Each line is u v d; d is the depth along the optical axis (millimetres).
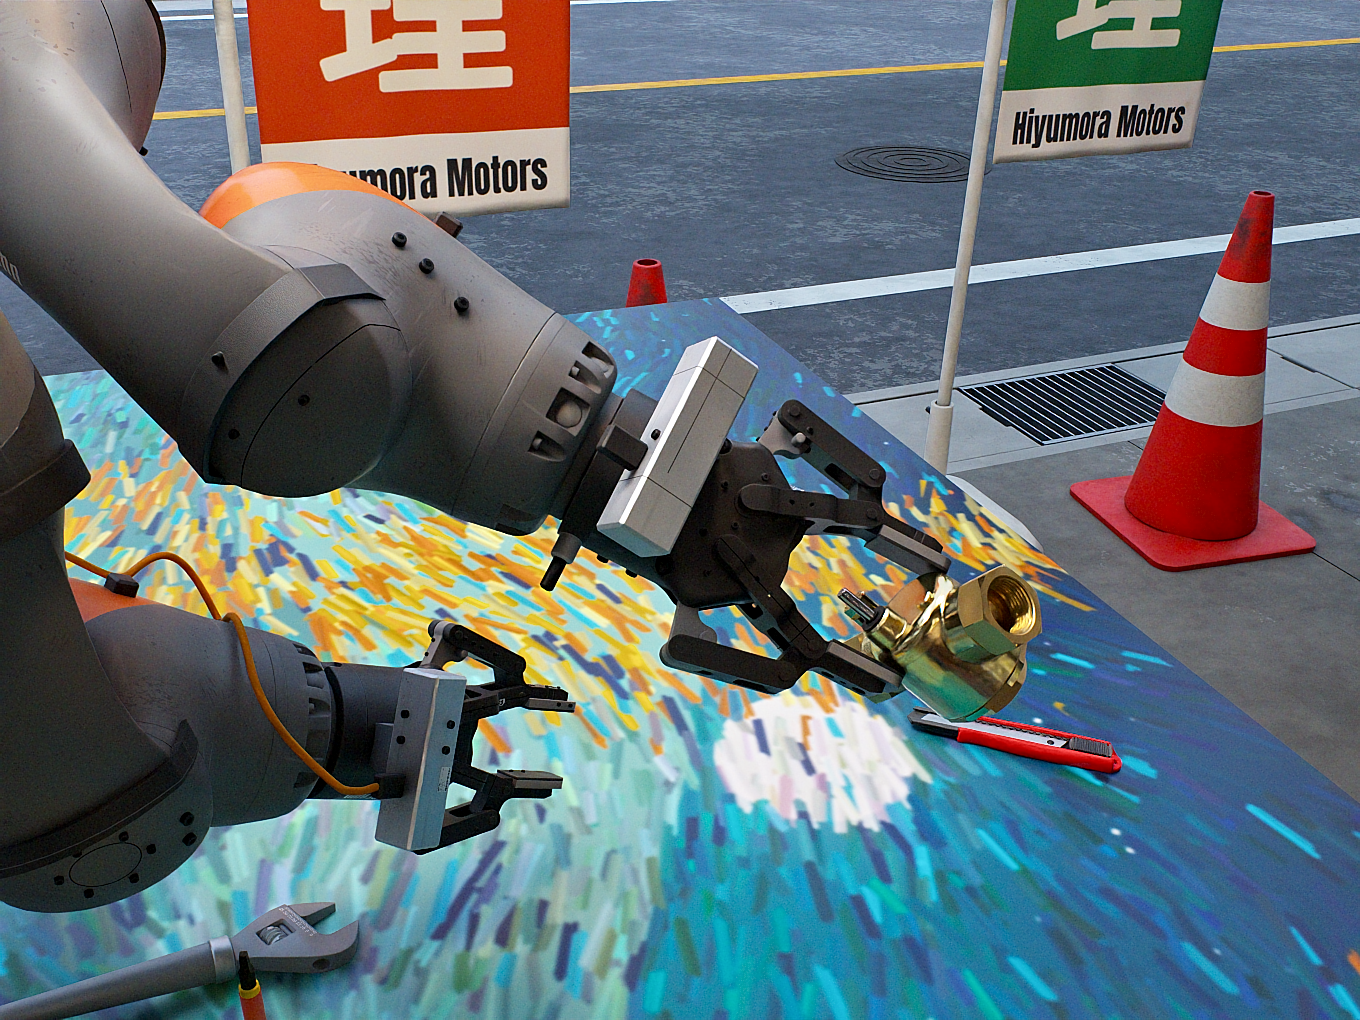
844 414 1494
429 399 549
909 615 600
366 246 538
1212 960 796
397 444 554
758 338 1700
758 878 850
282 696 665
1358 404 3401
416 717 680
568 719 993
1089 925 819
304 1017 748
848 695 1025
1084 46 2232
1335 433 3241
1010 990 773
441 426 554
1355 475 3039
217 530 1238
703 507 600
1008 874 857
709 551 596
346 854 864
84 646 538
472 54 1855
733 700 1017
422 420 552
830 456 616
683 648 581
